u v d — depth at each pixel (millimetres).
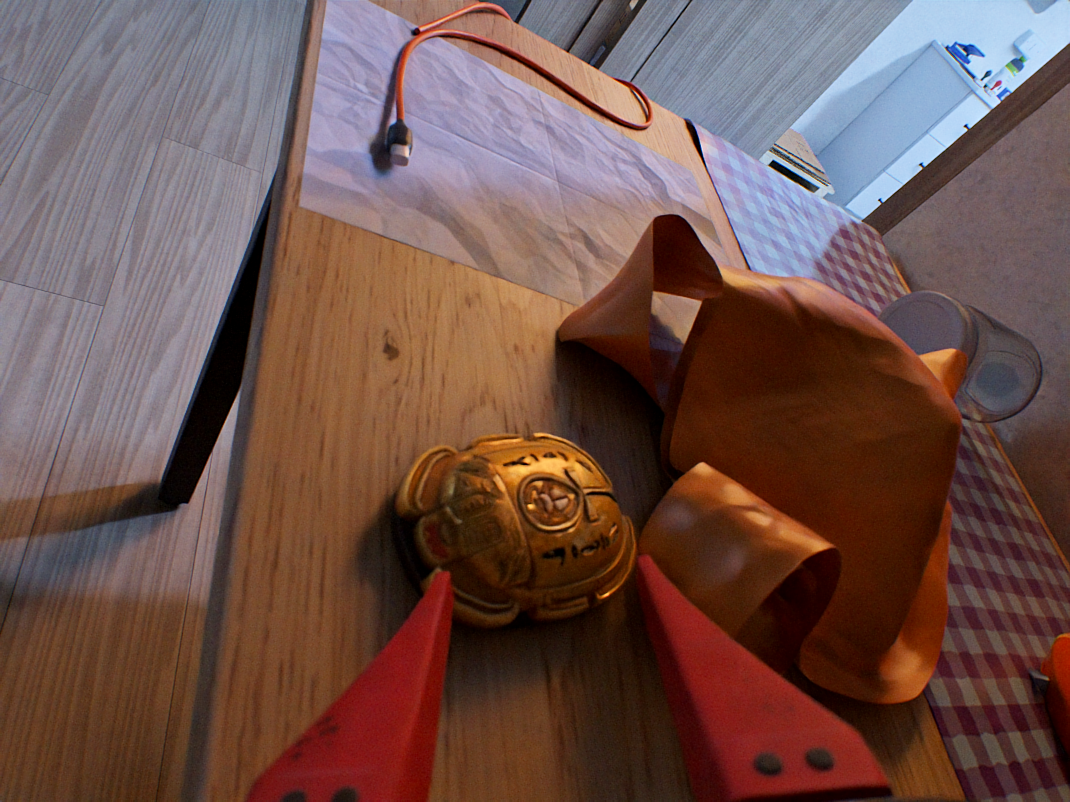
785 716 125
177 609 869
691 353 340
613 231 423
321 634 195
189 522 937
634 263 337
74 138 1184
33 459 872
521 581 220
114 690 784
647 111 576
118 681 791
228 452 1024
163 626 849
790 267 552
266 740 172
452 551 216
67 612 801
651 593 175
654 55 2015
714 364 321
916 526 300
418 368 272
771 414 318
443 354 284
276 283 257
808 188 3359
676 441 316
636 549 263
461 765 195
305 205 288
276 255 265
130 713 780
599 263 392
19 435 878
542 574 223
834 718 124
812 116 3421
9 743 706
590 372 331
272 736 174
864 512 303
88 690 770
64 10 1341
